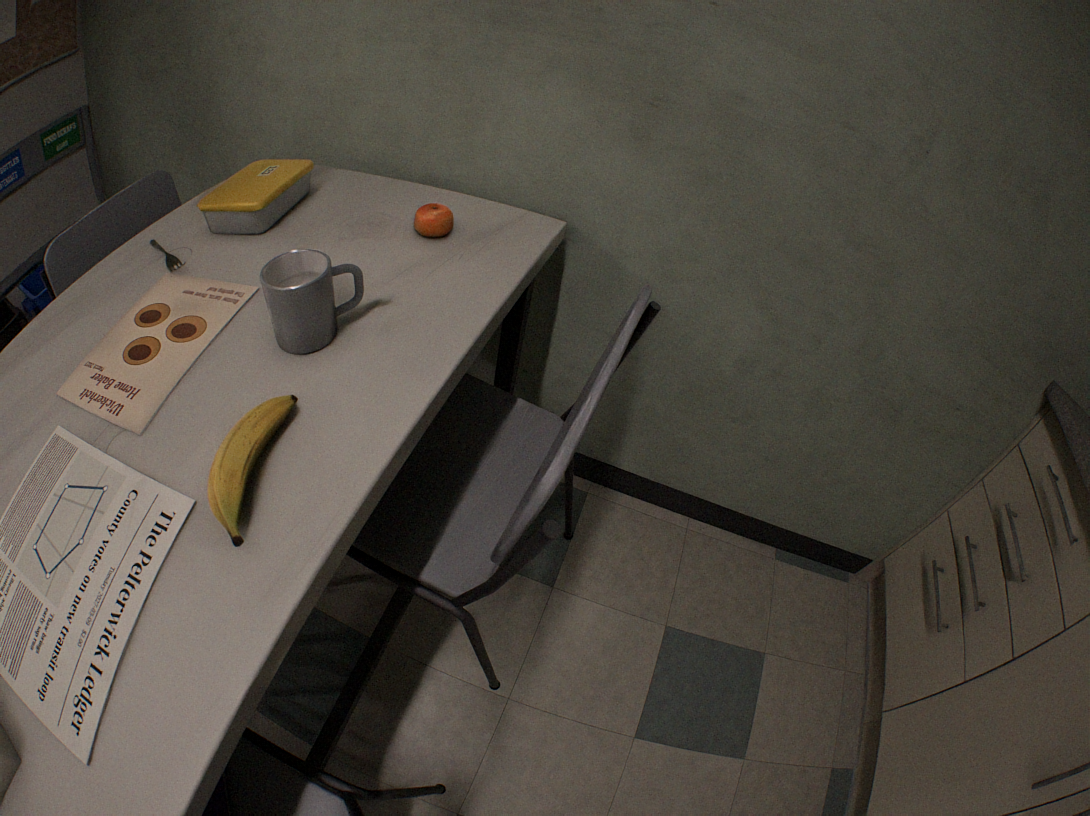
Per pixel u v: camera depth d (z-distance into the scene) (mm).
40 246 975
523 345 1089
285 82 760
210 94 810
